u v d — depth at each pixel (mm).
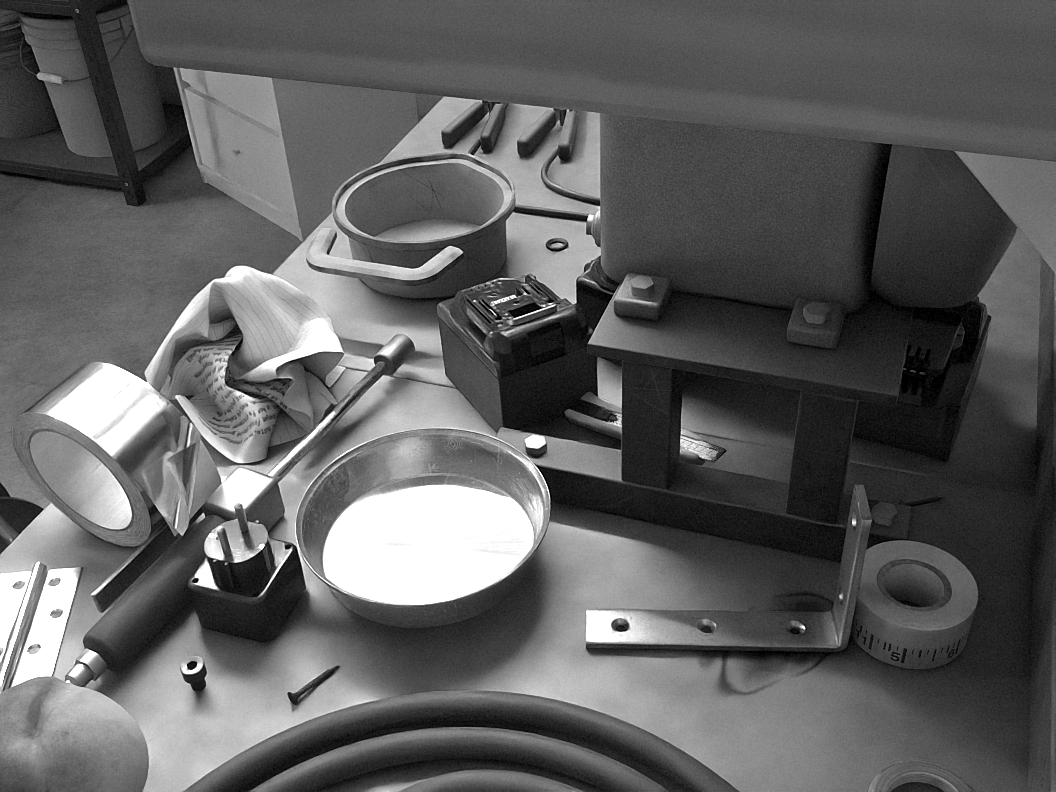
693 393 824
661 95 112
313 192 2730
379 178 993
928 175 574
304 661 649
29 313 2579
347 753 582
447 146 1155
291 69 125
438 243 892
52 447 722
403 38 118
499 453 728
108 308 2581
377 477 740
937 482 741
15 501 1649
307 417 804
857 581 601
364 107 2727
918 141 107
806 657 635
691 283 679
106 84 2760
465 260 921
